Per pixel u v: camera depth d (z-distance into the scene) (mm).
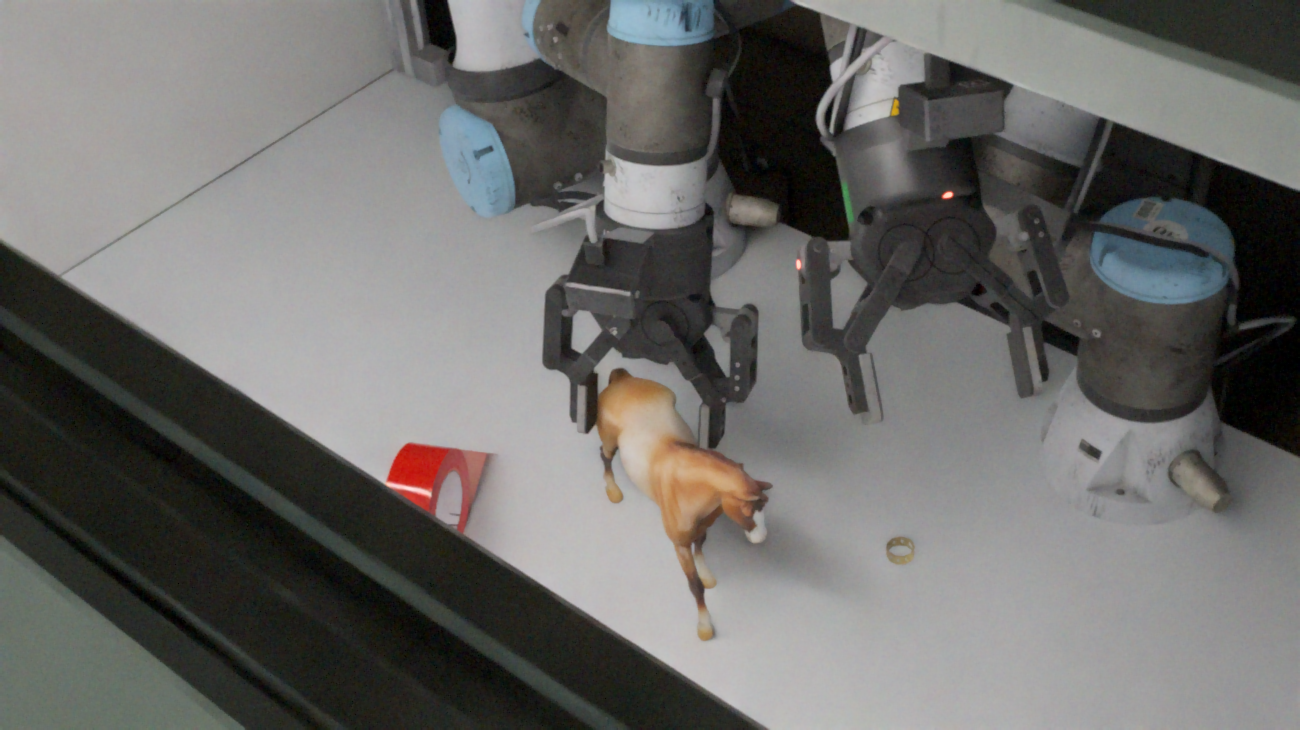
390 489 218
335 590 214
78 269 1545
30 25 1417
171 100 1556
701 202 1114
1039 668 1164
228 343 1459
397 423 1375
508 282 1494
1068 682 1154
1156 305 1142
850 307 1442
